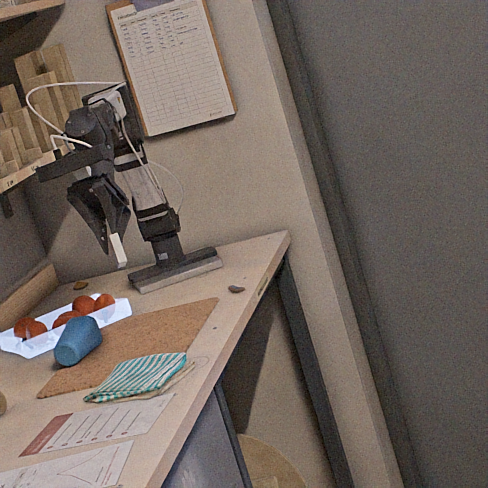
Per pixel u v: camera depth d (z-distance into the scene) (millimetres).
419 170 2984
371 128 2978
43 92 2521
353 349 2860
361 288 2987
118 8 2704
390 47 2919
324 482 2937
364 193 3024
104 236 2081
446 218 3003
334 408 2882
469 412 3125
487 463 3153
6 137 2279
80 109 2075
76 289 2790
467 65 2897
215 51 2689
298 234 2785
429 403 3138
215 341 2059
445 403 3130
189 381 1888
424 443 3170
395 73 2933
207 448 1871
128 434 1730
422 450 3176
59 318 2367
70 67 2719
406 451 3071
